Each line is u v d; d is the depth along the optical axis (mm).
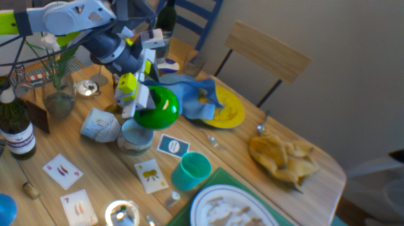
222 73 1599
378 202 1132
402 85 925
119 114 740
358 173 898
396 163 812
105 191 568
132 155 619
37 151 651
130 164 629
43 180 585
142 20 384
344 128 1108
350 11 945
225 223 496
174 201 506
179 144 676
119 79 459
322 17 1021
